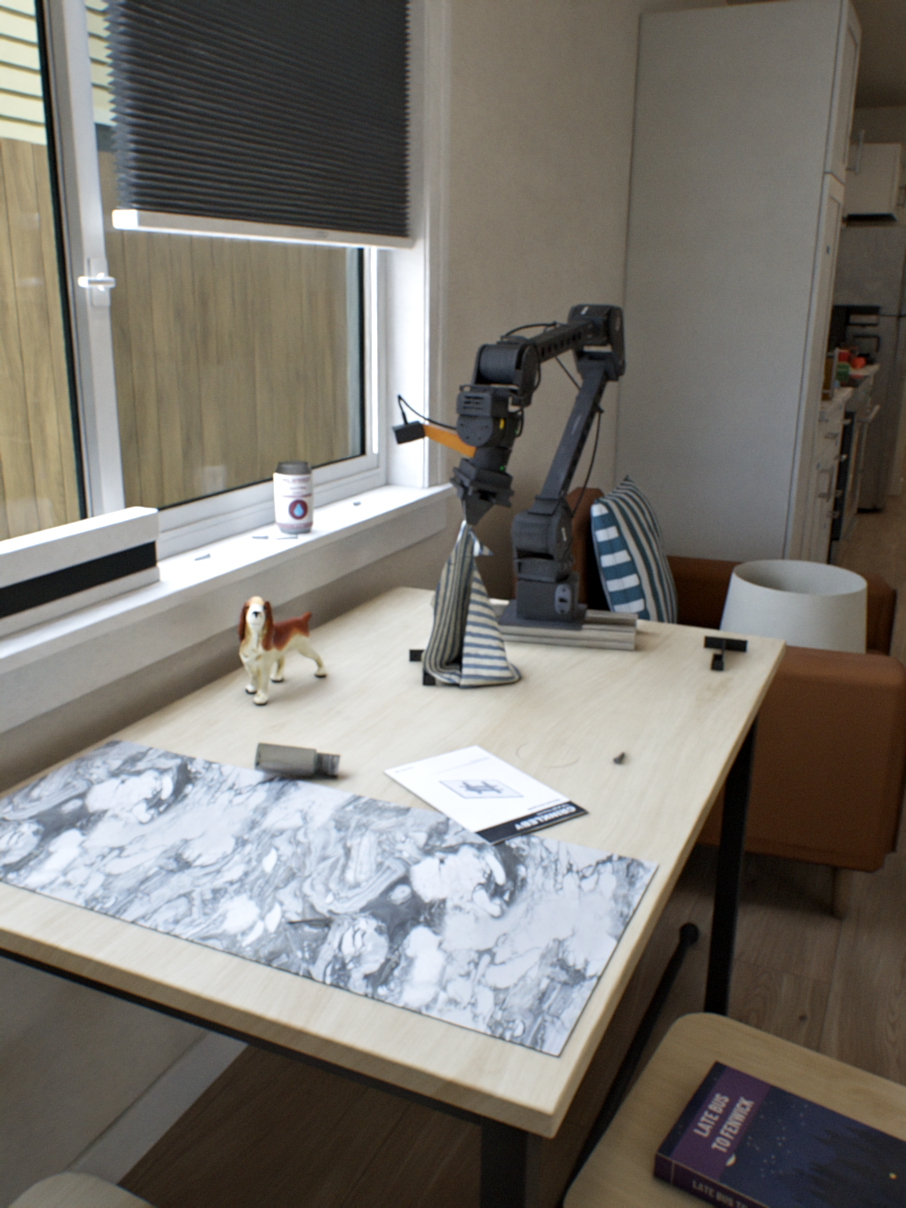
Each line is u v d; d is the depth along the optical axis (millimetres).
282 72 1701
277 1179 1632
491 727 1433
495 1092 784
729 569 2857
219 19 1547
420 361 2234
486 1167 843
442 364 2281
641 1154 1113
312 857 1099
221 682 1582
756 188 3258
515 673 1621
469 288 2395
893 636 4253
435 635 1569
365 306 2173
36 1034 1435
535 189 2680
